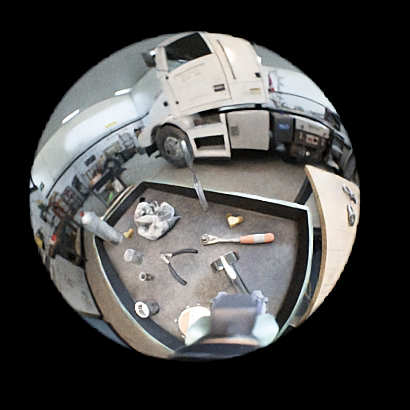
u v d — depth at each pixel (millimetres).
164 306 153
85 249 1440
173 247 268
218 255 220
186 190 368
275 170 1421
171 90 1117
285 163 1458
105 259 257
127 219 419
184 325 109
